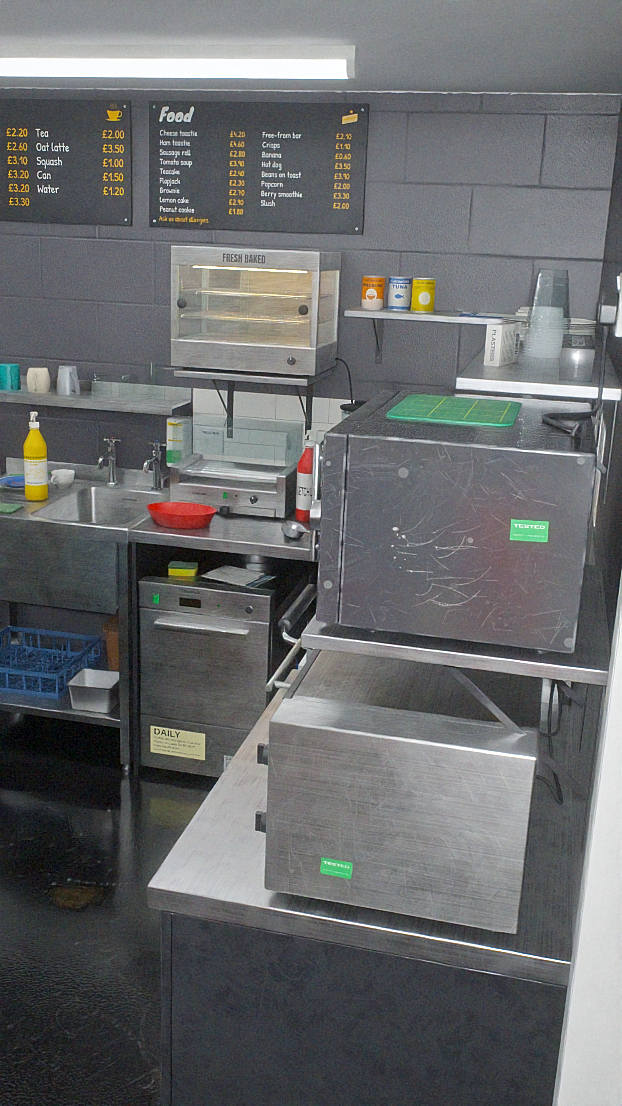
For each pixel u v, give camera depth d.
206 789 3.587
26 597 3.562
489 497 1.278
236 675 3.479
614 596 1.418
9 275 3.919
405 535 1.316
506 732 1.426
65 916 2.889
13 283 3.924
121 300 3.842
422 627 1.343
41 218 3.818
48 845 3.220
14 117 3.742
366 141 3.484
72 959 2.719
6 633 4.342
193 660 3.502
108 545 3.436
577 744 1.833
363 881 1.470
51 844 3.226
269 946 1.518
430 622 1.339
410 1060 1.514
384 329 3.647
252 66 2.743
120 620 3.518
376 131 3.480
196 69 2.780
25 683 3.777
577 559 1.273
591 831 1.217
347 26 2.446
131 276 3.809
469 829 1.410
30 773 3.643
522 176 3.411
